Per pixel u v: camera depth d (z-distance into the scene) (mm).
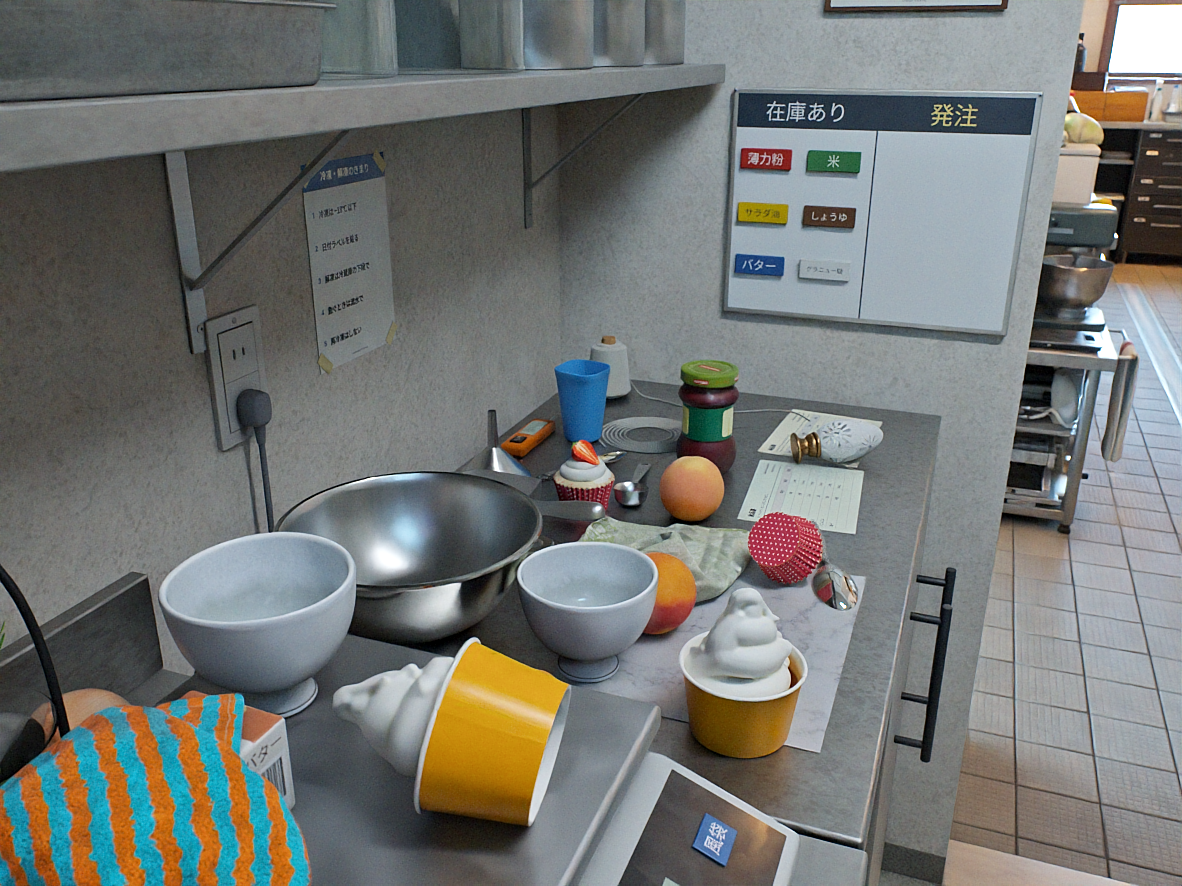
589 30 1030
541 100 856
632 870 564
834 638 905
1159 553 2892
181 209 836
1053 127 1305
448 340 1304
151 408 839
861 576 1013
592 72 955
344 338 1083
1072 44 1267
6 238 694
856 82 1371
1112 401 2963
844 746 767
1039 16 1269
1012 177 1330
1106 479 3386
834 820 693
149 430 840
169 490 871
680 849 588
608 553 882
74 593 789
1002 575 2770
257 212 930
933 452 1324
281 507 1021
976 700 2240
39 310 726
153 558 864
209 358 888
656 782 627
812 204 1433
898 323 1445
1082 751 2078
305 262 1006
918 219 1389
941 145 1348
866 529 1111
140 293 812
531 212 1481
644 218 1540
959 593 1559
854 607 955
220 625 570
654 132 1491
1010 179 1331
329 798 568
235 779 476
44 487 750
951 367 1451
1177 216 6537
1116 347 4877
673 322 1580
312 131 575
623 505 1169
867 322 1460
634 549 869
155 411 844
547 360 1621
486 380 1423
